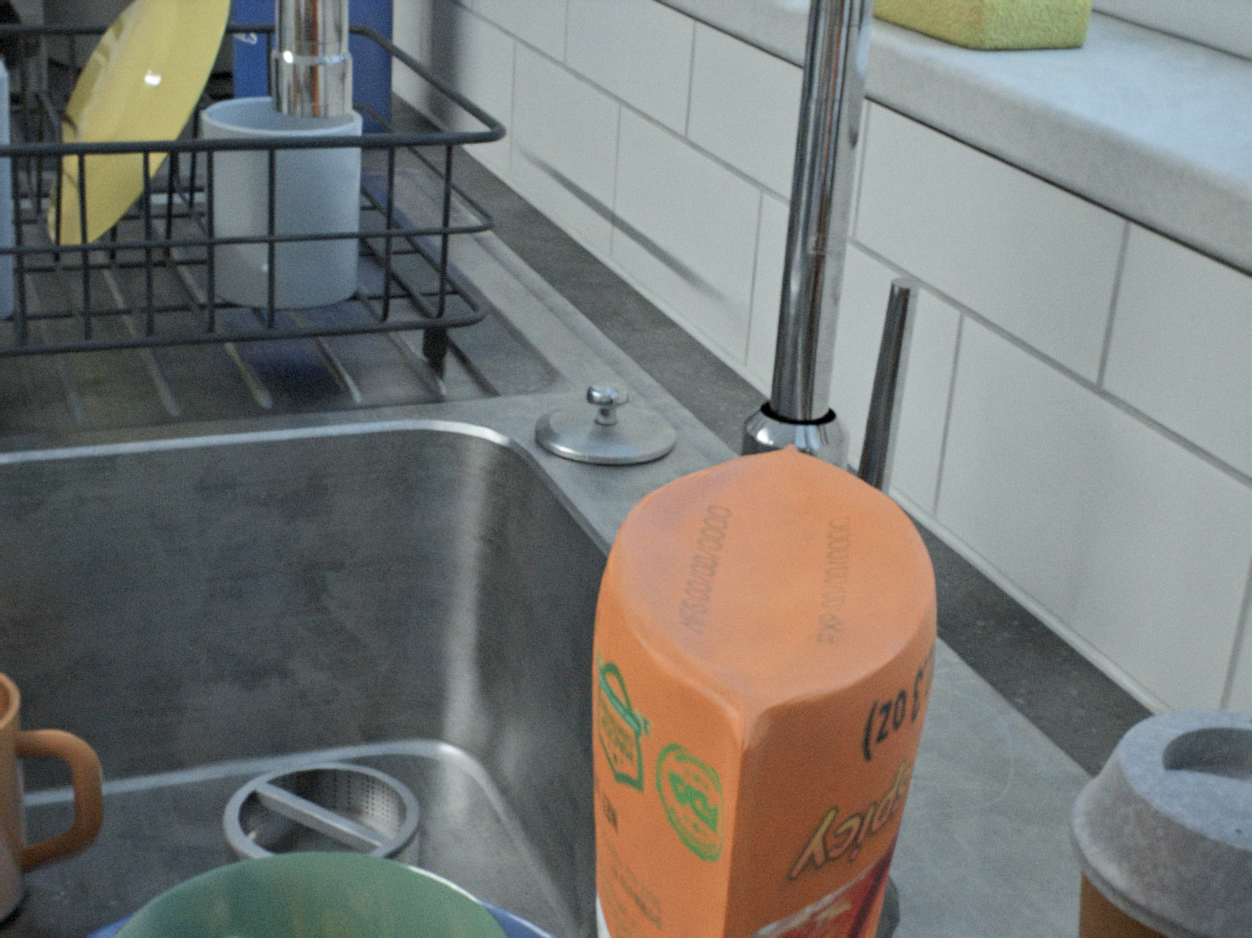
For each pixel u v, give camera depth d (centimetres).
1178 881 40.8
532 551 88.3
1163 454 69.3
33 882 84.4
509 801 92.0
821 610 31.8
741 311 101.7
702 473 36.0
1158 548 70.1
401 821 88.8
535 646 88.2
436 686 95.9
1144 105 74.0
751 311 100.6
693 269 107.1
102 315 98.7
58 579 87.5
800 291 70.2
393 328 98.6
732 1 98.2
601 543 80.8
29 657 88.2
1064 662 73.7
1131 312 70.3
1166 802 41.5
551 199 128.0
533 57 128.8
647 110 111.2
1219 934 40.2
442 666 95.5
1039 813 63.2
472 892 85.9
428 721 96.5
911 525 34.6
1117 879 41.8
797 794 29.3
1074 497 74.8
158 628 90.1
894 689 30.1
